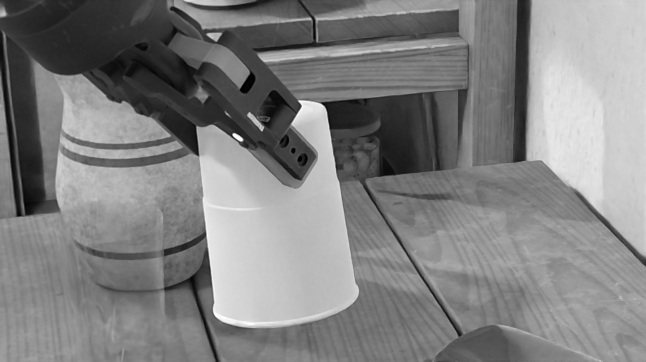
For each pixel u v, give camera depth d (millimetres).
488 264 1077
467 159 1369
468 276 1059
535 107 1344
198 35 627
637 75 1112
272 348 959
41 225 1132
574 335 979
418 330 984
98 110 967
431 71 1320
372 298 1026
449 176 1231
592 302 1024
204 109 650
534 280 1054
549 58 1293
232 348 958
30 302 1012
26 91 3093
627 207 1163
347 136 1559
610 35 1153
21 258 1077
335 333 979
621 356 954
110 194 980
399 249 1100
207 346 959
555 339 974
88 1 588
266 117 646
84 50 603
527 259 1086
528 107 1363
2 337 965
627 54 1125
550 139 1316
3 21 591
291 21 1297
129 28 605
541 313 1008
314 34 1315
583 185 1250
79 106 973
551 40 1283
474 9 1300
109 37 603
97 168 977
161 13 614
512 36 1321
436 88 1329
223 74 609
